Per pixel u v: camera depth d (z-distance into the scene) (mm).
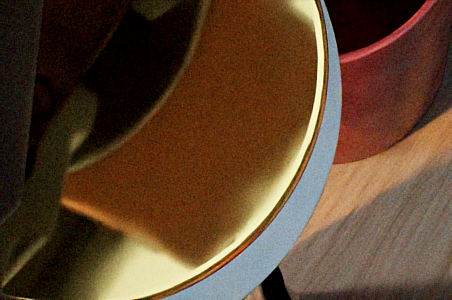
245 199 123
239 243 123
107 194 122
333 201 418
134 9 124
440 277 407
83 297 121
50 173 122
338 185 419
